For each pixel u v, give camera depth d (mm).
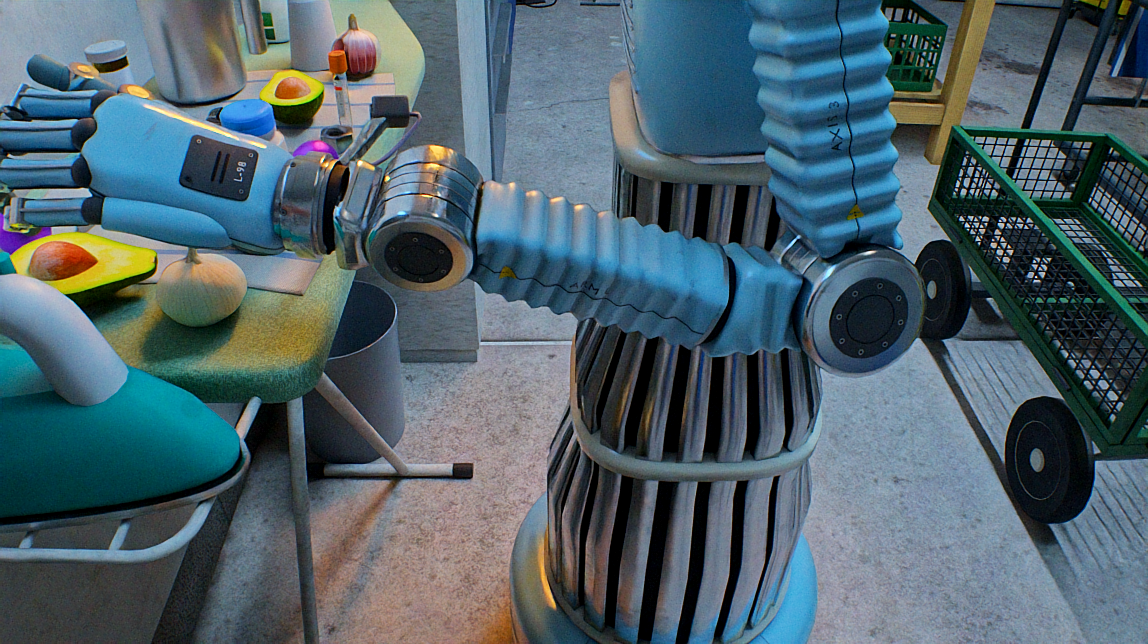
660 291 492
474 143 1703
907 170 2707
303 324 534
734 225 720
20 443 387
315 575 1381
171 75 805
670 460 833
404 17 1353
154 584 1144
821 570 1414
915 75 2780
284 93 760
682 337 520
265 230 456
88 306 545
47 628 877
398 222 443
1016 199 1529
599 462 854
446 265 466
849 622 1328
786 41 443
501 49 2111
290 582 1367
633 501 874
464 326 1781
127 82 749
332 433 1520
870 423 1716
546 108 3027
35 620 856
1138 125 3172
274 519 1475
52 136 416
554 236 477
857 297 501
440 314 1758
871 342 517
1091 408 1302
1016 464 1535
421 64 949
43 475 394
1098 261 1826
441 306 1744
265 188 453
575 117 2965
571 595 1043
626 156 671
